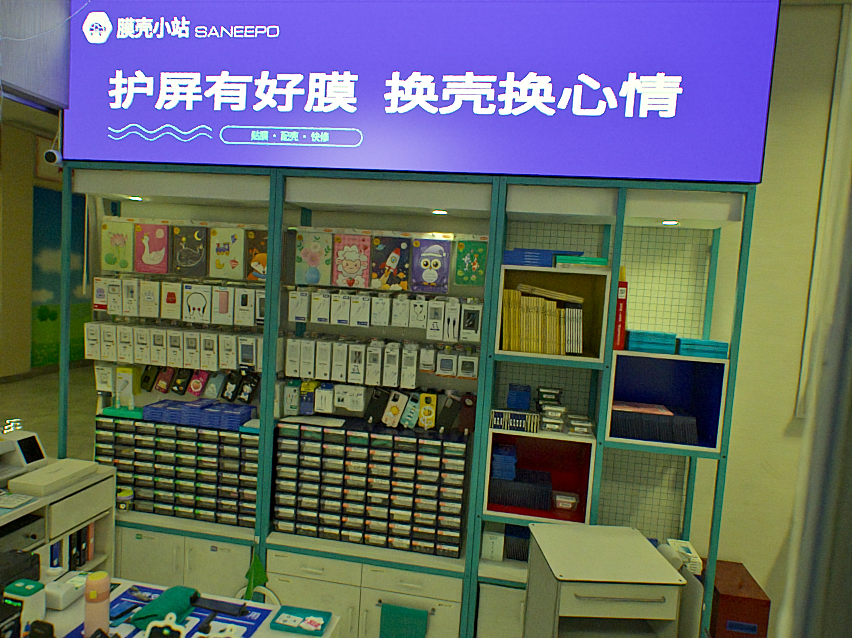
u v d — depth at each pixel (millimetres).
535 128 2444
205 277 3170
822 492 601
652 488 2891
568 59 2403
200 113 2702
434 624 2671
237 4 2637
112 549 2883
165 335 2950
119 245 3045
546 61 2419
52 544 2581
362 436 2765
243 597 2835
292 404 2884
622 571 1984
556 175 2436
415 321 2755
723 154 2324
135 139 2768
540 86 2430
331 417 2942
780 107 2683
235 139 2680
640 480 2899
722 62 2303
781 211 2710
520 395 2715
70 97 2814
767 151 2705
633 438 2477
